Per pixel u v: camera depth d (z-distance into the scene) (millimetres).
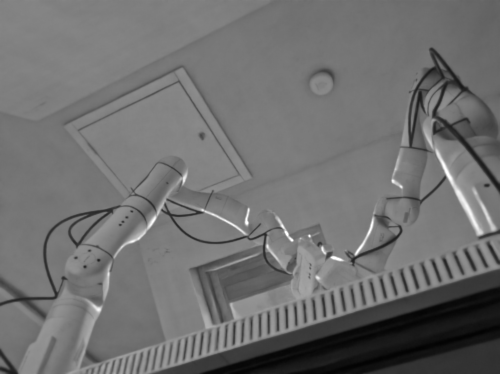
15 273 3071
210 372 656
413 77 2212
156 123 2370
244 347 612
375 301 565
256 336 609
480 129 785
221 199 1407
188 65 2199
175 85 2245
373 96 2274
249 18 2065
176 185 1384
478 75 2200
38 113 2318
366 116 2338
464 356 635
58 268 3035
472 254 544
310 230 2599
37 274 3073
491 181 597
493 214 616
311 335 594
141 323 3354
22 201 2709
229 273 2741
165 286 2752
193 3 1859
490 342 615
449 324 541
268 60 2177
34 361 868
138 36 1957
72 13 1691
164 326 2734
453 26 2068
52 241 2893
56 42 1822
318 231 2585
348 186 2450
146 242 2817
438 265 555
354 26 2077
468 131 791
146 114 2340
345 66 2187
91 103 2327
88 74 2118
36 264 3017
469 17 2044
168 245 2767
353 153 2454
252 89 2265
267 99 2295
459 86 850
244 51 2154
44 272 3060
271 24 2079
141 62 2163
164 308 2743
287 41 2122
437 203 2302
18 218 2787
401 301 552
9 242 2905
